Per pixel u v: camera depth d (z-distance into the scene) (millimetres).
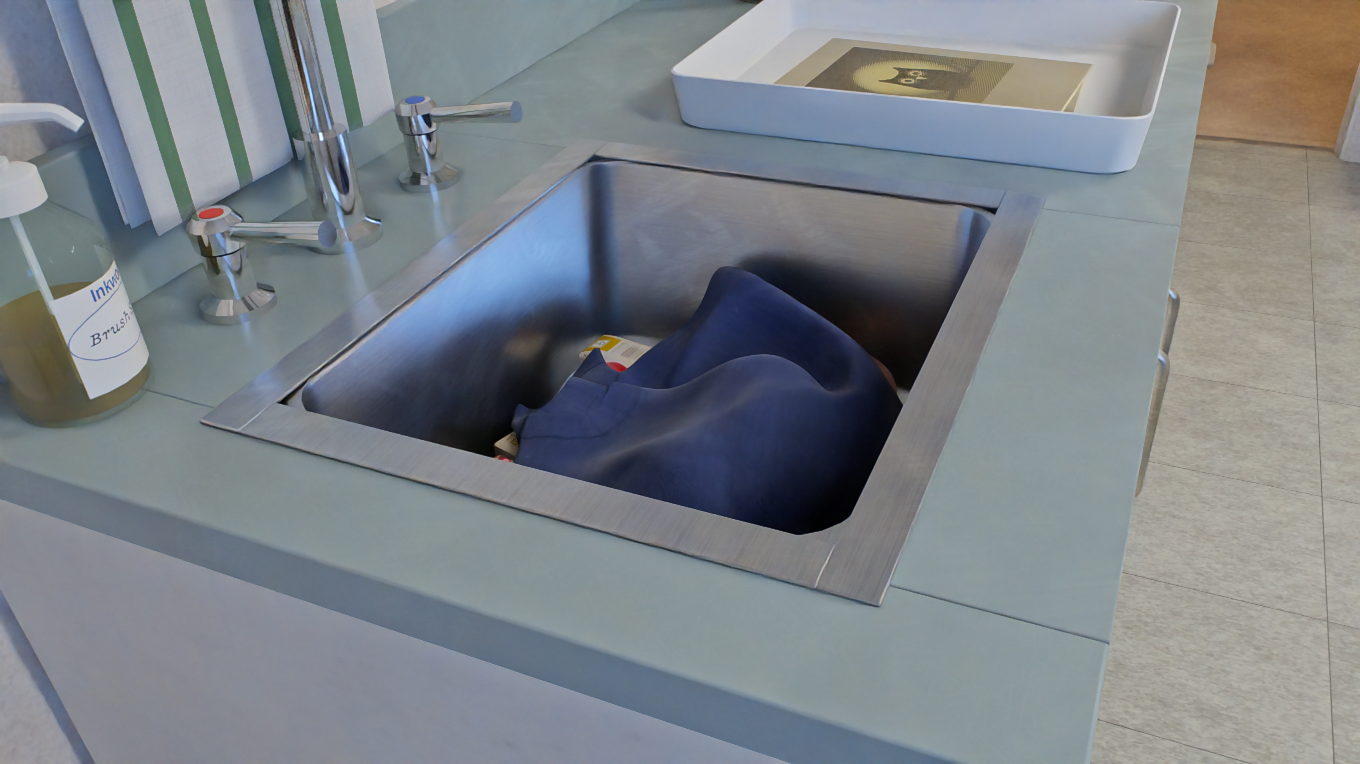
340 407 623
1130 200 734
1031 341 594
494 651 456
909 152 821
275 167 706
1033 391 555
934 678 405
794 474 645
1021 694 397
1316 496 1828
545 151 857
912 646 418
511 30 997
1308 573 1682
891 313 805
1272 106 3297
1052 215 721
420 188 799
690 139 864
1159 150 801
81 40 584
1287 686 1506
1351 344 2203
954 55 983
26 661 696
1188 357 2192
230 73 654
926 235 761
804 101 826
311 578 485
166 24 605
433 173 802
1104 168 764
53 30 632
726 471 640
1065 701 393
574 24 1095
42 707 714
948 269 768
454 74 932
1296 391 2079
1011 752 376
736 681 408
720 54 947
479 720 500
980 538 466
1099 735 1454
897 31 1058
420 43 883
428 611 461
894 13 1055
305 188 717
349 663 522
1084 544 460
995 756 375
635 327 913
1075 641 416
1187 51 983
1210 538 1757
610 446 723
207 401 584
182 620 570
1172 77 929
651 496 634
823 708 396
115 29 576
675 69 874
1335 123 3163
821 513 667
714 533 473
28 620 654
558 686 459
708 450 645
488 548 476
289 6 650
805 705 397
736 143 852
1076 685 399
